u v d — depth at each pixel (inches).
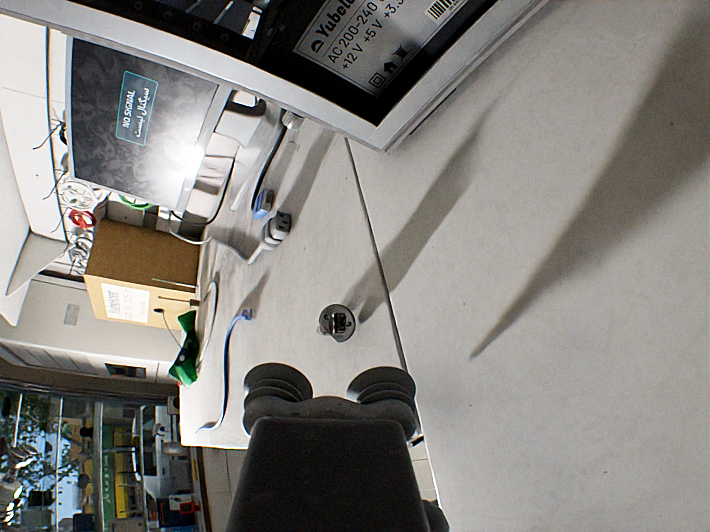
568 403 3.35
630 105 3.12
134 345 38.51
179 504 47.76
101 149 15.73
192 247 34.66
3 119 14.46
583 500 2.72
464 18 5.07
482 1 4.71
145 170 18.29
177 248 33.20
